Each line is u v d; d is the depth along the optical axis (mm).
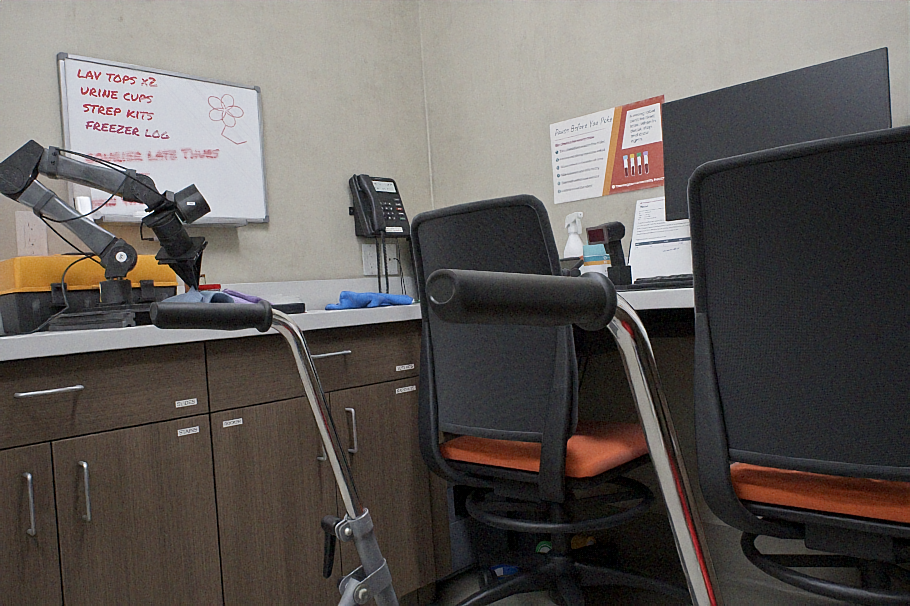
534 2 2471
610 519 1646
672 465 436
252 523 1585
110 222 1915
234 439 1564
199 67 2188
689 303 1469
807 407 1212
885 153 1091
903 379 1122
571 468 1576
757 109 1753
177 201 1610
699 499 2143
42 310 1668
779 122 1715
